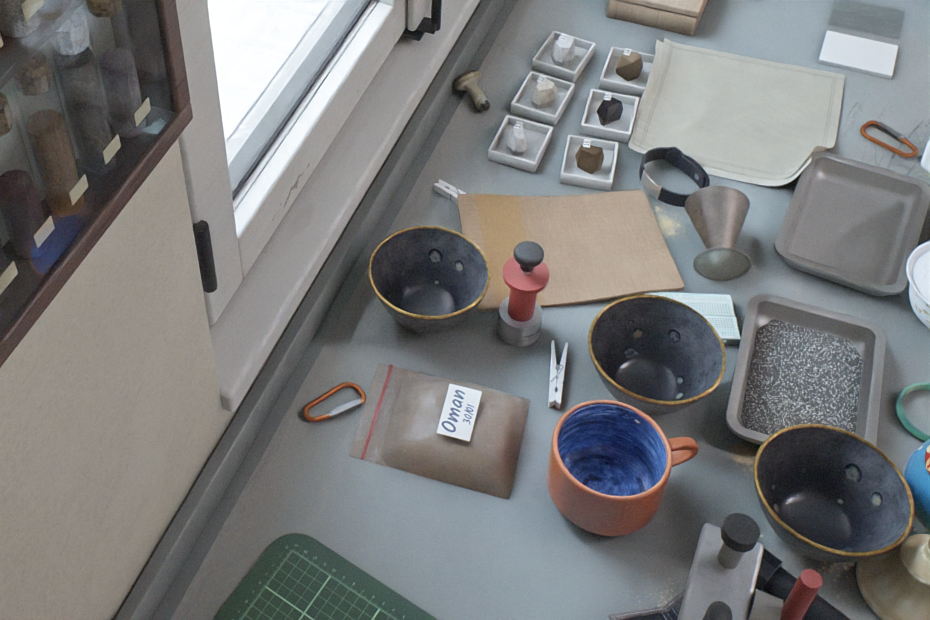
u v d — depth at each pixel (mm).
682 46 1462
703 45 1463
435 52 1350
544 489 1055
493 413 1086
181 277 897
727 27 1483
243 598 1006
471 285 1181
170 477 993
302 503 1068
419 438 1079
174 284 889
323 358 1179
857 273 1188
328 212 1187
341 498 1068
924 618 927
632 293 1186
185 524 1016
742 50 1449
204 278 990
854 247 1211
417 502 1057
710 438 1075
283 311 1105
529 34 1509
